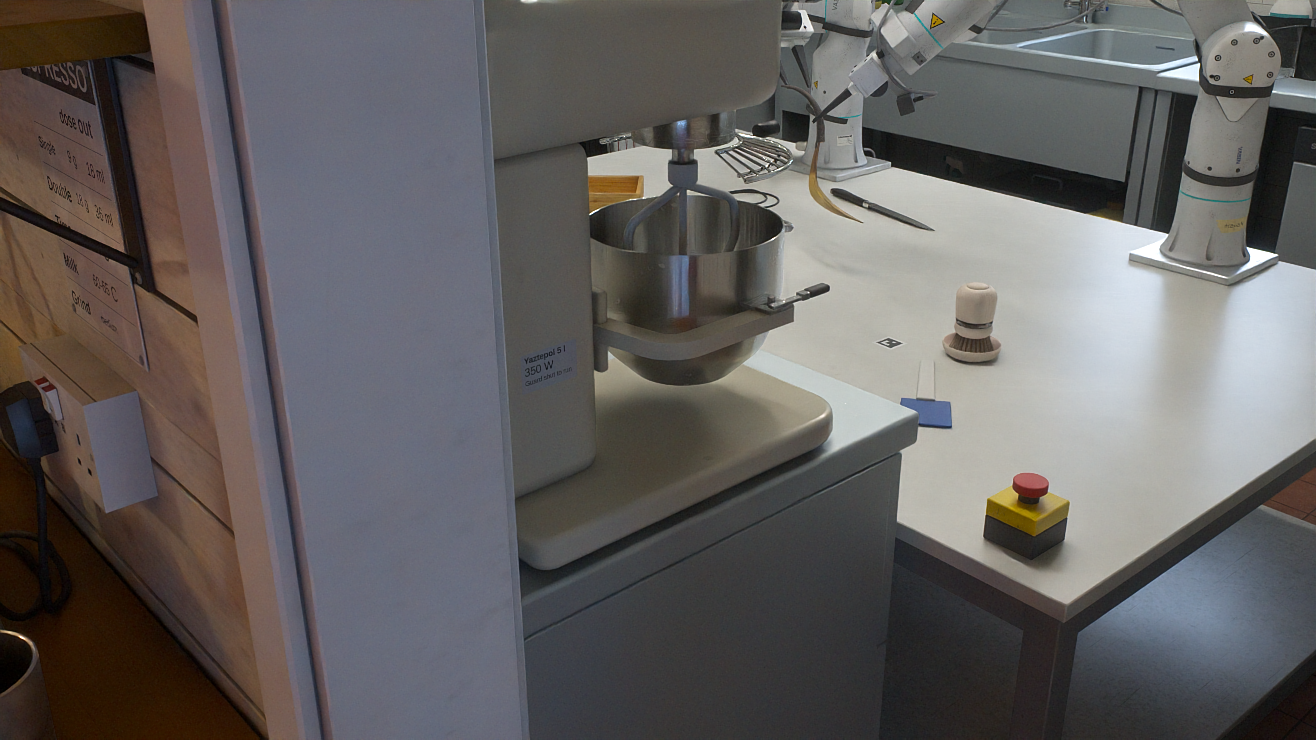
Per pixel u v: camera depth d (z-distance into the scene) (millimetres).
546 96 969
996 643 2061
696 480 1141
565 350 1080
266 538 714
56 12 671
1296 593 2185
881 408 1358
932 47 2144
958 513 1518
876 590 1401
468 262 730
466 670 830
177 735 881
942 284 2263
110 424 879
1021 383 1864
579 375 1101
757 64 1113
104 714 903
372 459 727
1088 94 3314
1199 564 2272
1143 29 3744
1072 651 1410
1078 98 3339
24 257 1025
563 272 1053
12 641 811
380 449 729
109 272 849
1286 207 2988
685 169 1180
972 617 2128
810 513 1268
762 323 1137
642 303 1154
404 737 811
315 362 682
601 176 2774
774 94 4259
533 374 1064
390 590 766
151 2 621
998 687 1956
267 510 705
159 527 943
